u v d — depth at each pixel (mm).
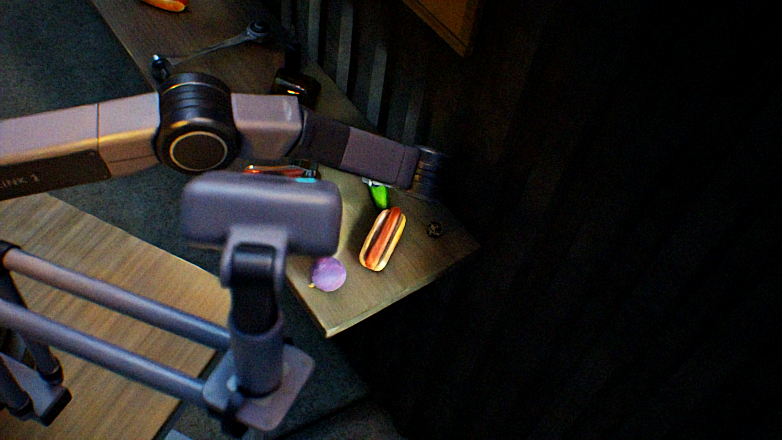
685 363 941
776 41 689
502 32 1002
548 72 959
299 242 409
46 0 2937
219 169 735
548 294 1134
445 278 1394
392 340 1744
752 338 834
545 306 1154
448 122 1169
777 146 712
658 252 907
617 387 1111
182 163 712
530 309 1225
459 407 1603
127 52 1417
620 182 908
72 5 2939
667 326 967
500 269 1218
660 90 801
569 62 921
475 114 1130
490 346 1382
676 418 1000
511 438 1476
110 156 696
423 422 1844
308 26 1441
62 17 2885
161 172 2460
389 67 1286
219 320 1059
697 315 915
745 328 837
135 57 1408
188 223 402
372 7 1218
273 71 1435
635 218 928
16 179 691
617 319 1020
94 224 1134
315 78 1439
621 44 821
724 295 866
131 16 1482
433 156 848
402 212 1254
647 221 921
